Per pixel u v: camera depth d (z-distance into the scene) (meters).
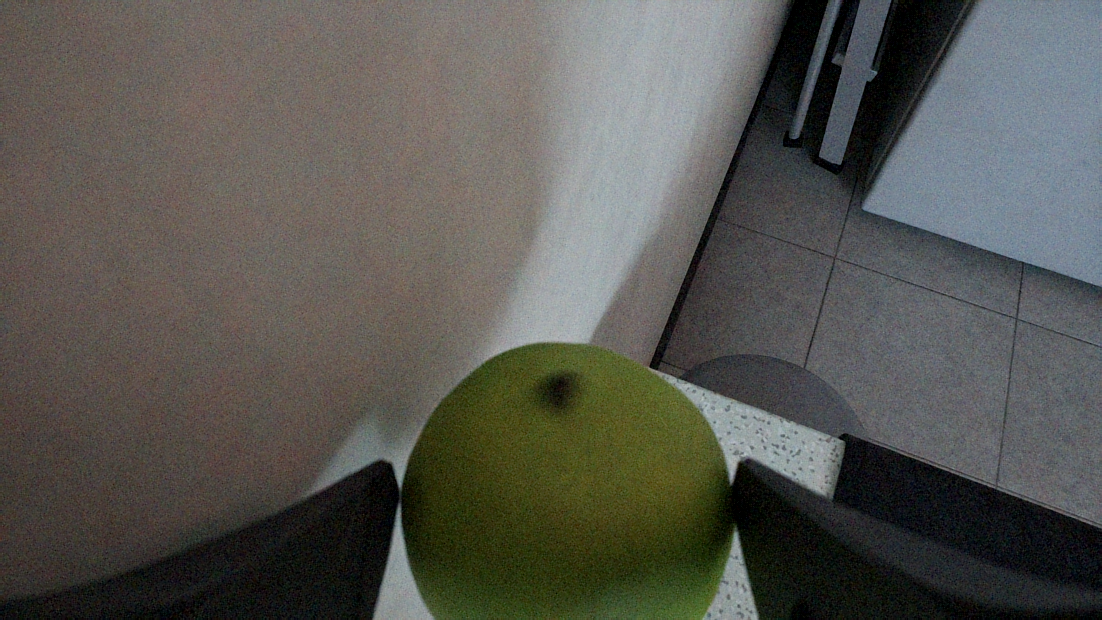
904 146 1.235
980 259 1.392
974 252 1.399
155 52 0.075
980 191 1.248
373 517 0.129
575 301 0.354
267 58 0.092
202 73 0.082
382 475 0.135
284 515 0.103
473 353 0.222
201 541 0.116
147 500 0.099
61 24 0.065
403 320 0.162
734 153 1.419
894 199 1.335
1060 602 0.063
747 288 1.347
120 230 0.079
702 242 1.310
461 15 0.137
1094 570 0.369
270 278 0.109
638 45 0.289
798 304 1.332
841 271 1.370
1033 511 0.385
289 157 0.103
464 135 0.158
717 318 1.313
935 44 1.203
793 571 0.112
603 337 0.503
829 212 1.440
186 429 0.102
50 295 0.074
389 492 0.141
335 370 0.139
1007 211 1.259
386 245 0.141
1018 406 1.241
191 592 0.073
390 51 0.118
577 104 0.235
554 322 0.323
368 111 0.118
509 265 0.225
